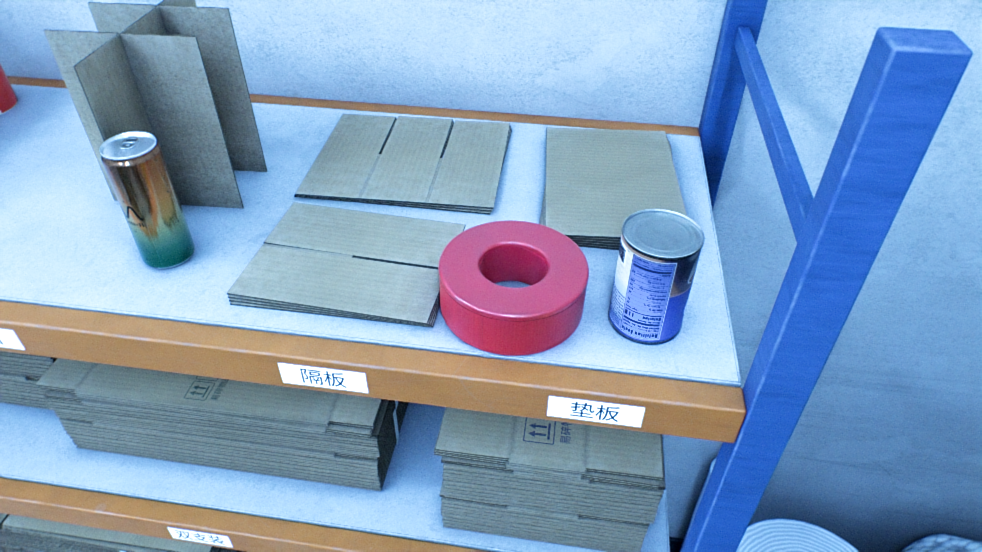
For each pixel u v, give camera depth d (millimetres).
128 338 690
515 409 666
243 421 911
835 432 1419
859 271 500
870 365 1286
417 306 706
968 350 1227
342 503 965
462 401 671
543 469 812
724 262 1187
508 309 637
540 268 715
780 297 558
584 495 833
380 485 973
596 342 683
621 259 648
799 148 1031
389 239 792
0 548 1242
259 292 721
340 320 706
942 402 1318
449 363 662
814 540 1430
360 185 886
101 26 816
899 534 1609
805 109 991
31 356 1005
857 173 451
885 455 1440
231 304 723
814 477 1523
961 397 1302
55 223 835
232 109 869
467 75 1039
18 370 1037
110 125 720
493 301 645
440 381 657
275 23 1033
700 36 948
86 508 959
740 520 723
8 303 727
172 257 758
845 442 1434
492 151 951
